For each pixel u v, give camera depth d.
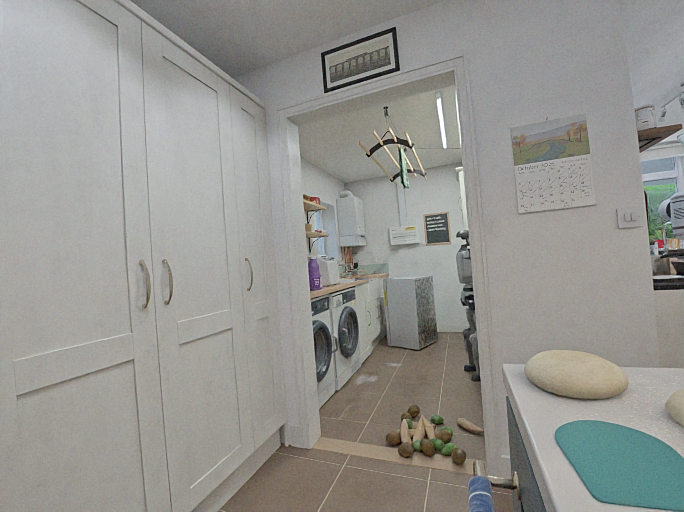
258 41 1.673
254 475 1.574
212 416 1.315
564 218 1.310
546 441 0.269
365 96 1.650
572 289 1.301
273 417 1.710
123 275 1.013
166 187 1.187
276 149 1.856
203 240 1.353
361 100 1.688
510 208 1.389
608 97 1.245
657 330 1.230
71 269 0.873
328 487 1.450
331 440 1.843
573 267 1.299
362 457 1.661
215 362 1.359
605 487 0.206
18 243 0.764
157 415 1.074
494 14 1.403
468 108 1.436
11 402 0.719
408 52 1.554
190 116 1.334
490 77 1.413
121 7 1.056
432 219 4.341
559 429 0.280
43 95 0.834
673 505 0.184
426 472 1.500
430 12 1.511
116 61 1.038
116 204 1.009
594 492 0.203
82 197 0.914
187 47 1.318
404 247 4.502
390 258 4.581
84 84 0.937
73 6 0.916
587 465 0.229
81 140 0.921
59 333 0.832
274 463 1.663
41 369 0.782
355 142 3.228
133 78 1.086
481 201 1.434
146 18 1.136
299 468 1.606
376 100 1.700
